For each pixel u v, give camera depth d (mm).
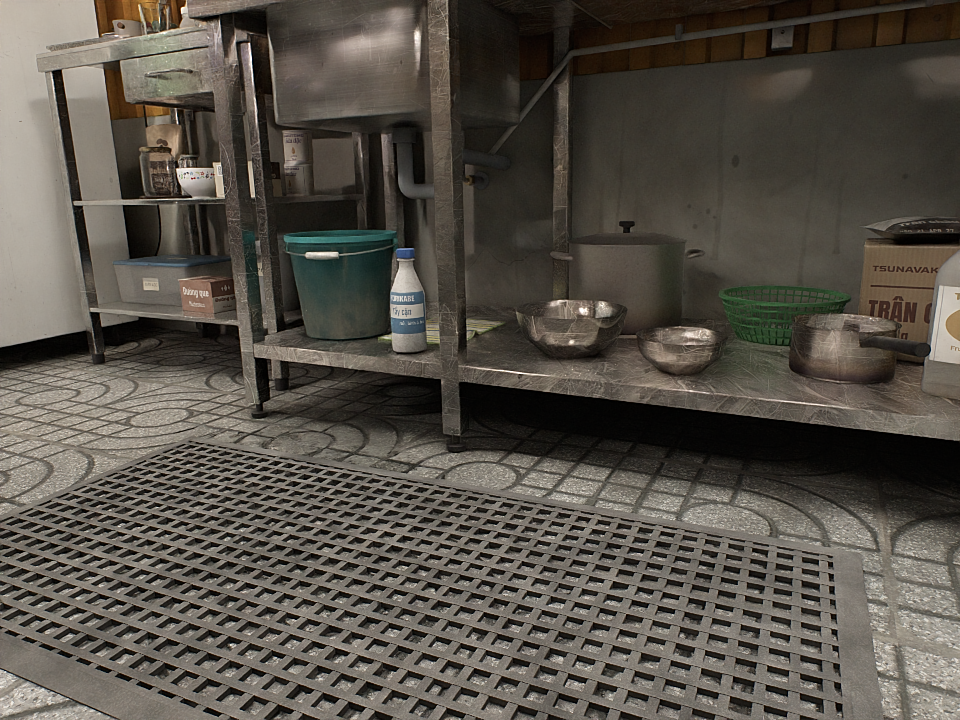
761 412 1020
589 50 1548
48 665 718
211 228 2319
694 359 1108
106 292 2185
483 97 1376
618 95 1629
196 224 2292
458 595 836
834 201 1476
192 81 1594
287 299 1835
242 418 1511
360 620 780
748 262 1581
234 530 994
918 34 1366
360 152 1909
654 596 813
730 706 650
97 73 2096
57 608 828
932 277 1150
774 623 770
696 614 778
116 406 1617
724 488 1113
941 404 970
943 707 643
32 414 1571
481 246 1879
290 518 1026
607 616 789
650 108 1603
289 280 1824
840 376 1074
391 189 1882
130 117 2375
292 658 719
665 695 655
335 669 700
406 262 1313
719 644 737
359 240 1403
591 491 1113
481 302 1917
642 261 1385
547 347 1256
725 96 1527
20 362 2070
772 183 1523
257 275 1452
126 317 2256
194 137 2263
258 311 1464
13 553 954
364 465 1238
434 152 1165
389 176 1875
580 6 1397
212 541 964
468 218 1878
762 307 1498
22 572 907
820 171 1476
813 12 1418
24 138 1925
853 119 1428
